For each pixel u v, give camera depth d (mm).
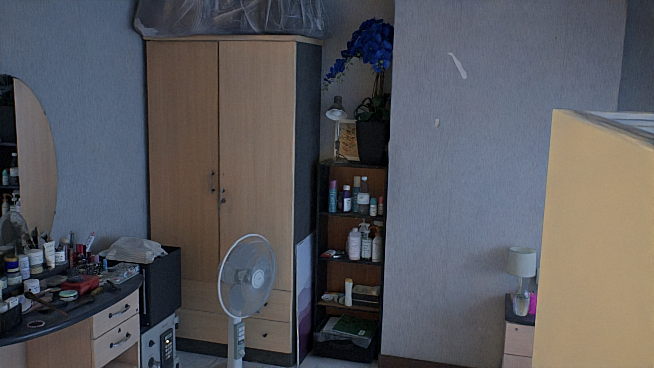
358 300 3925
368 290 4052
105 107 3416
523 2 3272
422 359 3719
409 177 3575
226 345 3858
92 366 2804
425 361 3701
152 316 3222
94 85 3313
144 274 3164
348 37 3876
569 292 462
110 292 2871
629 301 290
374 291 3908
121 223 3634
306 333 3905
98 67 3335
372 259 3820
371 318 4092
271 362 3790
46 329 2461
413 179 3571
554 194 582
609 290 332
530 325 3105
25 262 2753
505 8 3300
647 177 273
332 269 4115
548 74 3291
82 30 3192
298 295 3728
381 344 3776
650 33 3421
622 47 3177
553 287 549
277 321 3724
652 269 257
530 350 3131
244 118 3585
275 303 3709
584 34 3216
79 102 3208
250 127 3584
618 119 609
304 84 3631
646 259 266
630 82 3485
